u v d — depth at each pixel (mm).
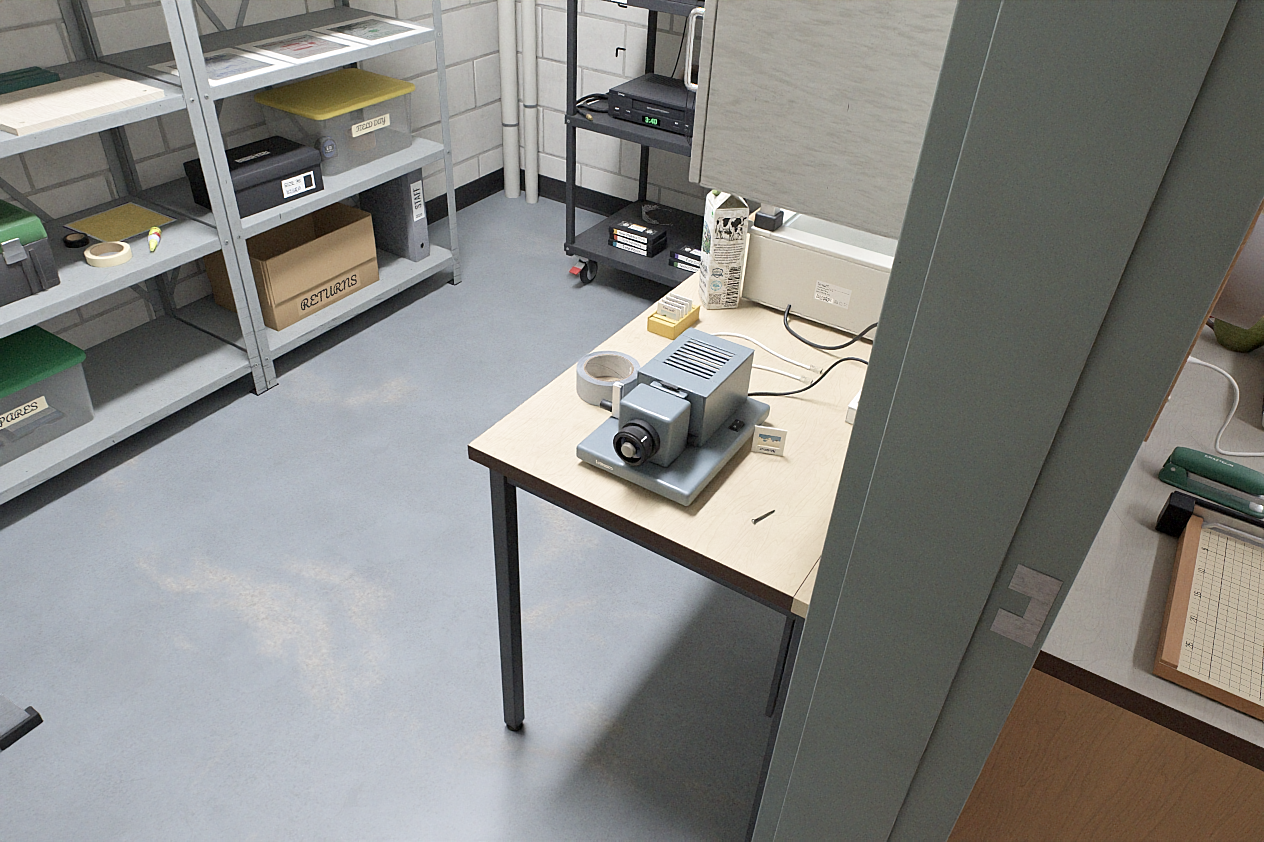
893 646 937
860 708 1010
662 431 1293
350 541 2266
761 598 1256
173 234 2445
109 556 2188
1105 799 1112
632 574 2219
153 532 2260
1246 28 548
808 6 884
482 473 2502
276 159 2597
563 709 1897
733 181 1023
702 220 3539
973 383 744
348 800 1712
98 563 2168
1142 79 578
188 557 2197
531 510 2390
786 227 1734
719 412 1392
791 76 928
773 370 1620
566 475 1364
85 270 2261
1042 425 729
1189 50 558
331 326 2912
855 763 1061
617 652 2024
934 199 699
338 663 1965
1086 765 1102
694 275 1914
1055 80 605
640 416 1302
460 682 1940
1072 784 1129
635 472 1324
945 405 768
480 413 2728
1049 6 586
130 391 2535
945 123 668
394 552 2242
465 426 2672
